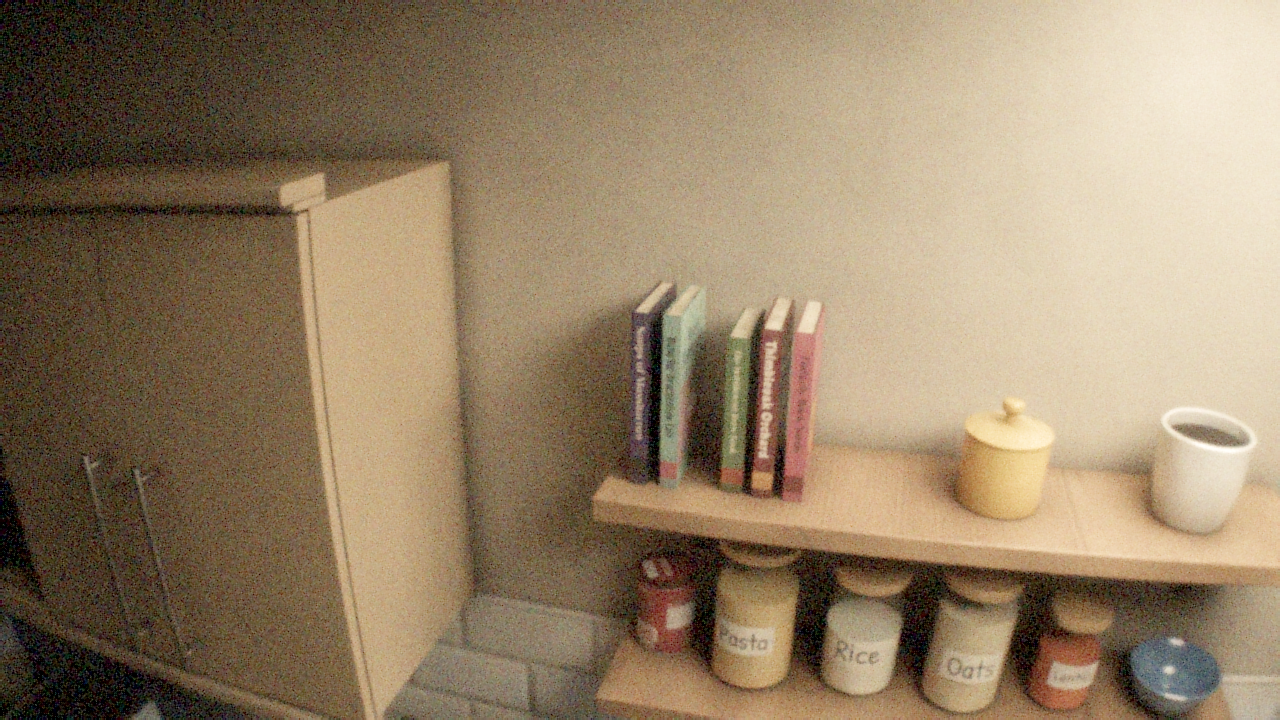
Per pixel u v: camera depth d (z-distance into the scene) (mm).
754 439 1095
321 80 1166
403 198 1052
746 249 1103
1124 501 993
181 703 1703
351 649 1028
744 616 1086
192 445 989
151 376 973
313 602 1018
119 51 1234
